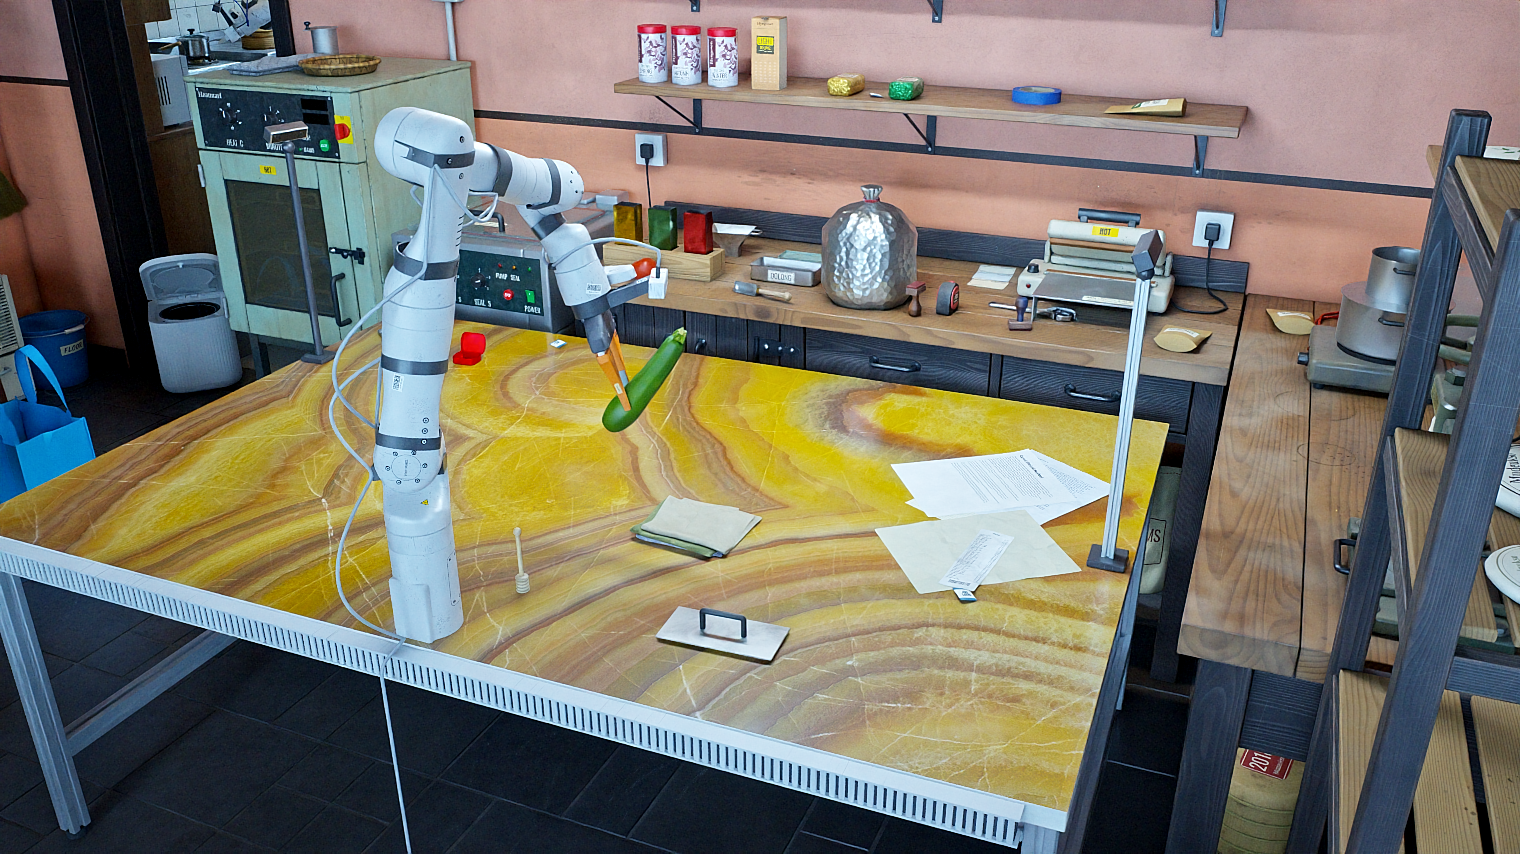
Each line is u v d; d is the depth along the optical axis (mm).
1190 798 1752
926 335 2743
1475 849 1200
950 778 1514
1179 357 2568
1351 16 2672
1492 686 966
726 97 2991
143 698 2486
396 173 1538
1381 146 2746
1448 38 2616
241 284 3493
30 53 4256
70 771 2340
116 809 2464
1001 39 2980
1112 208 3030
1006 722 1616
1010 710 1639
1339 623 1481
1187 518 2700
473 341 2845
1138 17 2842
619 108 3450
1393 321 2285
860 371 2878
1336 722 1406
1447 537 930
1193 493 2673
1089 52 2913
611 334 1913
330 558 2002
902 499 2198
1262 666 1627
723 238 3216
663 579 1945
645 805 2487
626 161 3505
